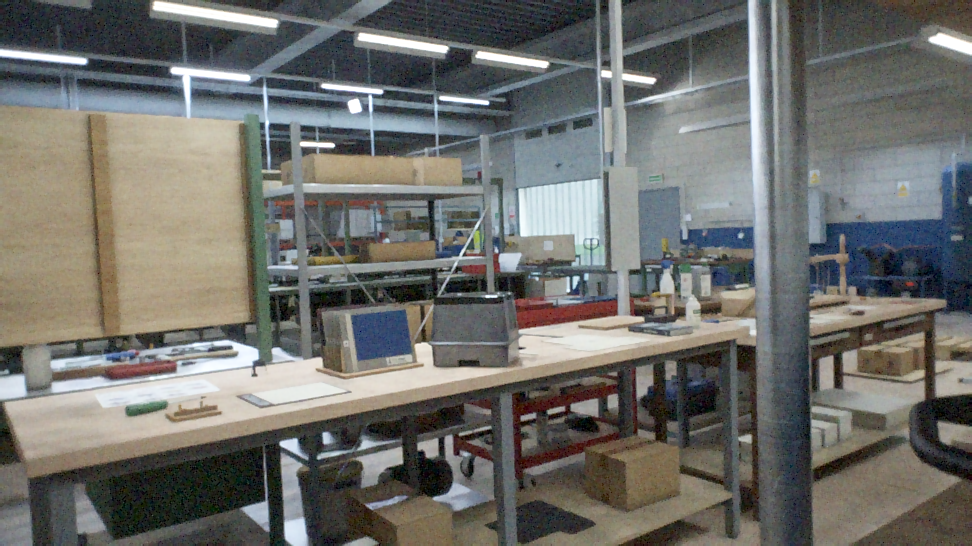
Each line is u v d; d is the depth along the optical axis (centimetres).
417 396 195.9
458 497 321.7
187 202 237.5
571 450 359.3
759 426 60.6
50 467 144.0
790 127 57.1
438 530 226.0
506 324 221.4
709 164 1299.6
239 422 166.7
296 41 1057.6
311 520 259.8
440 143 1991.4
